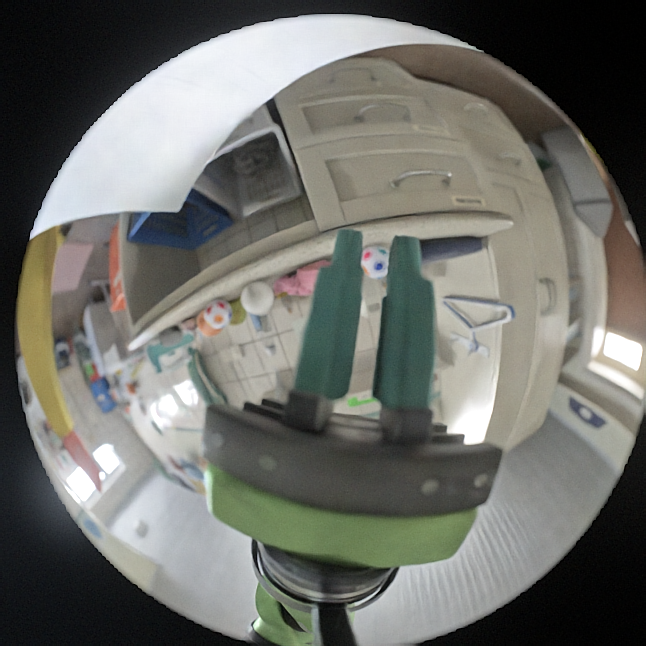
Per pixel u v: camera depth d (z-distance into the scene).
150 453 1.574
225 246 0.766
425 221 0.235
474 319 0.506
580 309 0.492
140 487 0.944
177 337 0.395
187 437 1.201
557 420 0.708
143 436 1.420
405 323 0.052
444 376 0.852
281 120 0.387
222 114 0.066
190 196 0.351
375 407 0.967
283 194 0.620
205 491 0.903
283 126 0.430
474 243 0.304
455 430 0.755
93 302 0.674
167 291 0.548
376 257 0.299
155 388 1.069
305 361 0.051
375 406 0.965
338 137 0.210
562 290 0.320
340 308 0.055
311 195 0.251
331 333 0.053
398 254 0.059
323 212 0.260
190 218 0.631
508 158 0.212
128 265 0.332
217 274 0.313
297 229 0.289
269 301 0.330
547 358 0.401
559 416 0.707
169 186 0.128
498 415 0.471
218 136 0.096
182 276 0.649
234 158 0.416
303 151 0.222
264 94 0.060
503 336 0.383
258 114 0.212
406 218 0.239
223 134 0.097
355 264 0.060
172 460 1.204
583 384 0.448
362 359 0.894
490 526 0.408
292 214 0.724
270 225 0.739
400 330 0.051
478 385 0.534
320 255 0.297
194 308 0.318
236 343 0.901
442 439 0.050
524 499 0.400
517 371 0.420
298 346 0.887
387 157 0.226
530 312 0.363
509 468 0.737
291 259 0.272
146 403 1.156
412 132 0.192
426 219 0.234
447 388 0.831
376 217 0.259
